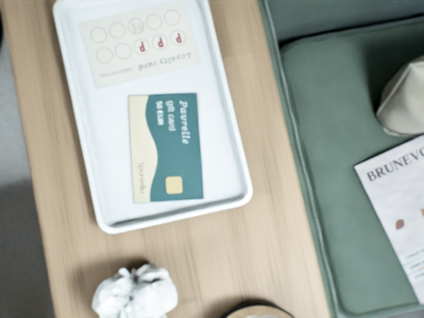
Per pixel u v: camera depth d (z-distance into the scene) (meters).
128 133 0.557
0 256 0.722
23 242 0.726
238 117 0.571
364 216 1.268
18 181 0.736
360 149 1.287
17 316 0.715
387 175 1.271
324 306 0.554
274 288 0.552
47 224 0.545
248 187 0.549
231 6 0.585
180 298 0.545
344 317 1.275
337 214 1.266
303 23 1.330
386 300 1.254
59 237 0.544
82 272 0.541
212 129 0.563
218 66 0.563
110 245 0.546
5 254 0.723
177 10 0.576
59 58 0.566
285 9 1.261
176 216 0.540
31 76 0.561
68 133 0.557
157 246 0.549
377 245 1.262
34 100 0.559
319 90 1.297
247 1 0.587
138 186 0.550
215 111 0.566
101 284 0.508
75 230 0.546
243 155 0.552
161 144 0.556
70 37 0.565
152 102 0.561
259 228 0.558
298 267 0.556
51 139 0.555
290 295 0.552
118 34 0.568
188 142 0.559
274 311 0.523
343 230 1.264
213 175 0.558
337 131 1.289
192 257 0.550
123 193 0.549
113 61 0.565
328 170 1.277
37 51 0.565
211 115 0.565
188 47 0.572
